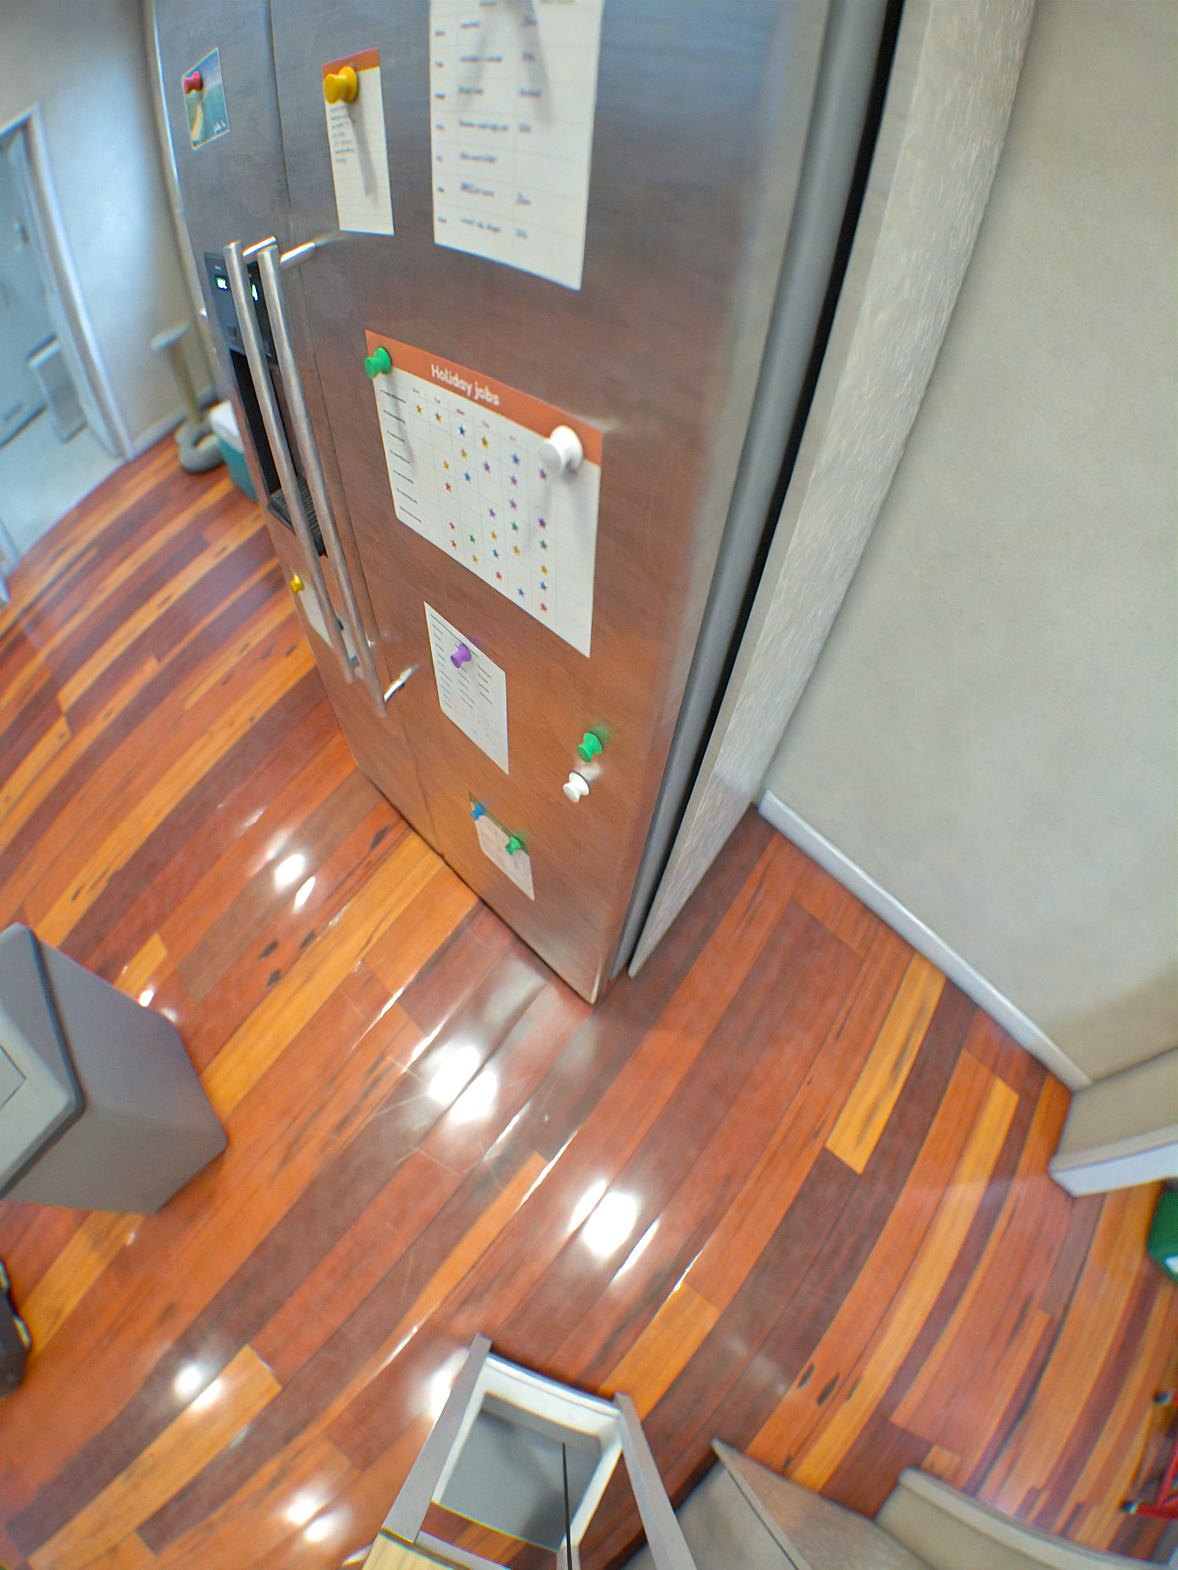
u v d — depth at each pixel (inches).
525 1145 51.97
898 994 60.15
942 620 40.15
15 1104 24.04
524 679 26.80
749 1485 29.17
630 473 15.69
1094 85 11.10
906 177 10.41
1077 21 8.86
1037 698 37.15
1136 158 12.19
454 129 11.25
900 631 43.54
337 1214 47.00
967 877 52.04
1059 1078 54.78
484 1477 29.92
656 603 18.18
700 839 42.91
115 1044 37.72
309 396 24.75
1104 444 24.04
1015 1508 28.09
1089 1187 44.80
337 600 38.42
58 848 60.43
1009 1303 42.62
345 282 17.93
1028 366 25.17
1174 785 30.36
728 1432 38.84
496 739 32.98
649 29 7.22
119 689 72.71
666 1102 54.57
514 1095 54.12
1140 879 36.21
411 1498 15.70
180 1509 26.25
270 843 64.03
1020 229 20.36
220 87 13.58
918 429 33.12
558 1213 49.16
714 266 10.37
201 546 87.01
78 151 48.95
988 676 39.60
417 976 58.77
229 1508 28.39
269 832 64.65
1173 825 31.66
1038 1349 39.03
